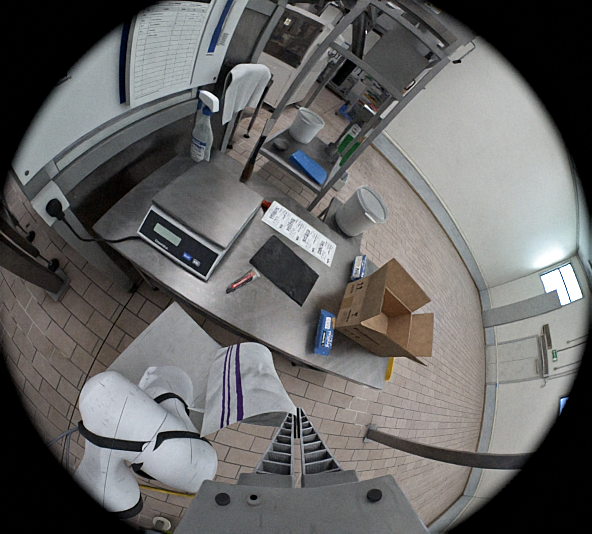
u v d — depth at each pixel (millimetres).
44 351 474
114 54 109
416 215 3751
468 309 4202
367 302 550
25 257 335
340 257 768
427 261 3182
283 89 1904
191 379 495
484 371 4174
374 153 3851
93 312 746
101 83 141
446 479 1726
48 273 513
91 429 112
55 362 505
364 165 3155
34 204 147
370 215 1011
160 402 267
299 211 740
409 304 679
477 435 2965
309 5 996
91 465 81
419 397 1875
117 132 294
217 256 458
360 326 543
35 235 566
